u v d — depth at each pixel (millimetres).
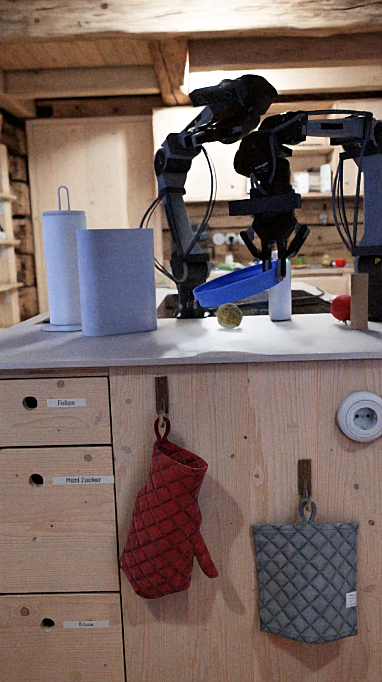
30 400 1124
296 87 3853
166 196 1545
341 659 1123
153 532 1015
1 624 1126
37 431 1064
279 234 1104
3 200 3952
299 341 1142
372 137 1264
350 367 1034
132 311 1322
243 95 1201
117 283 1296
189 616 1115
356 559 1081
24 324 1545
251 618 1113
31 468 1076
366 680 1128
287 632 1063
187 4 2610
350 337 1168
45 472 1076
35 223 4526
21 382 1051
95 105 4406
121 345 1166
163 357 1027
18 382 1051
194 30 2640
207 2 2608
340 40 3271
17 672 1141
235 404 1049
